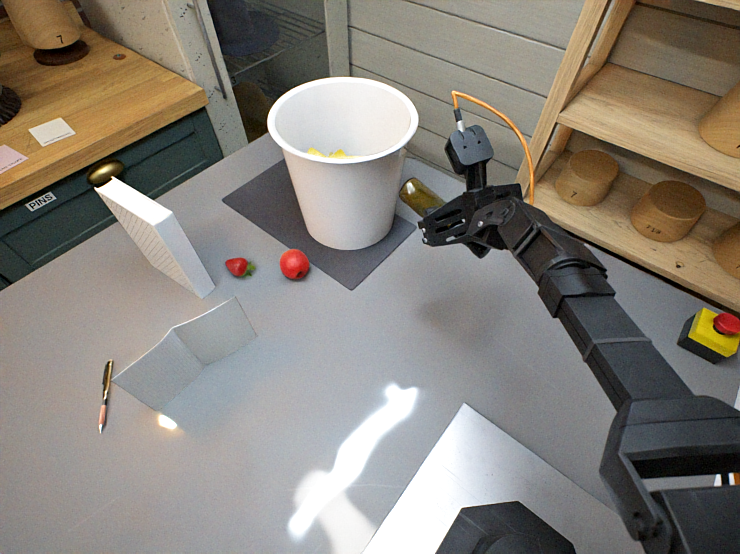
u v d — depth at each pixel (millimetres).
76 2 1269
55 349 719
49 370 695
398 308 781
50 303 777
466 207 506
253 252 861
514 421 653
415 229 907
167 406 660
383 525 551
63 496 580
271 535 555
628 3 938
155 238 659
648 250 1042
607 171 1105
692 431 212
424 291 806
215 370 699
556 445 631
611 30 992
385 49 1489
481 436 624
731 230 1009
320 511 573
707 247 1051
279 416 653
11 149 906
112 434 632
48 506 572
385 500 582
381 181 713
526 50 1181
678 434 210
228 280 815
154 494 583
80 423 642
